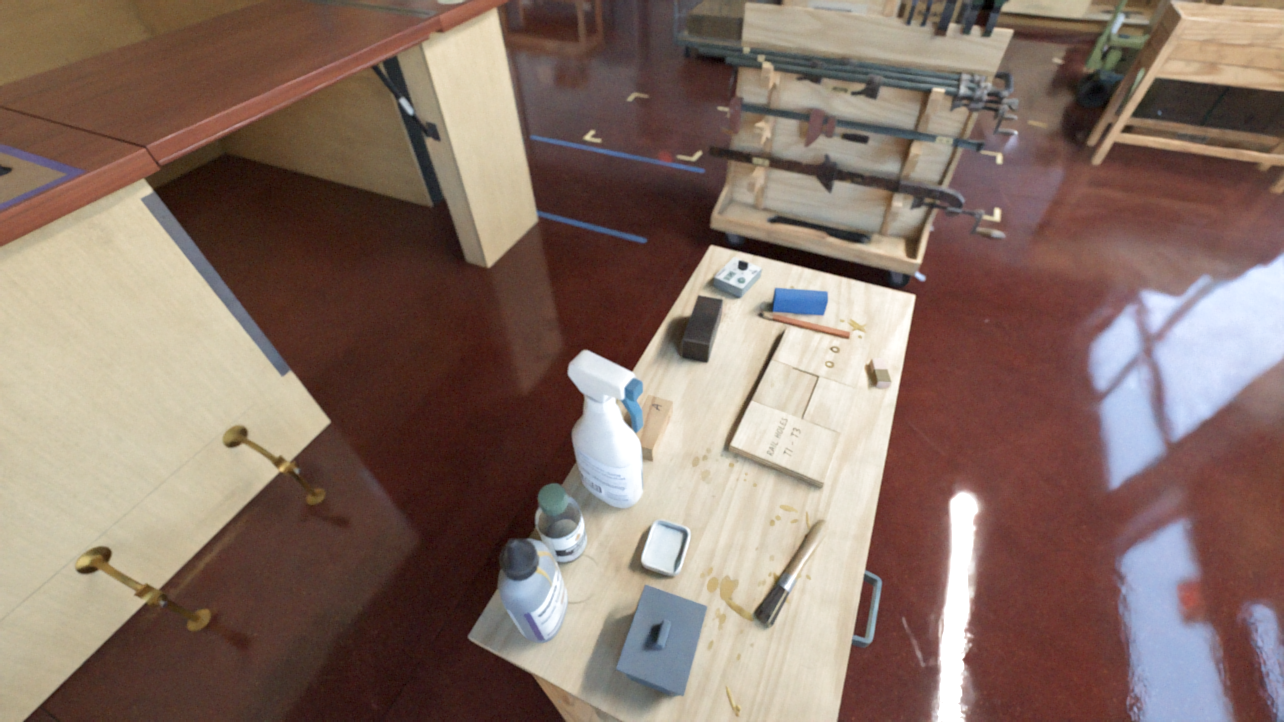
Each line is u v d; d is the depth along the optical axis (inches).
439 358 88.20
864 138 86.71
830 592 27.88
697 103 152.82
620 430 27.03
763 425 34.14
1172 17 108.42
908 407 79.66
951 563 64.10
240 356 64.41
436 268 104.24
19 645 52.78
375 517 69.53
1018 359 85.58
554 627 25.85
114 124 49.95
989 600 61.20
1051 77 160.30
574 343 89.90
